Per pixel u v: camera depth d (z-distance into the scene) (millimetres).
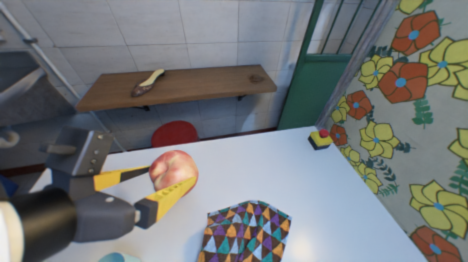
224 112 1309
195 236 441
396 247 447
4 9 613
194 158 622
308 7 904
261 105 1360
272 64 1105
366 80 533
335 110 682
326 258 422
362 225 483
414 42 401
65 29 712
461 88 335
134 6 717
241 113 1367
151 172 275
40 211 118
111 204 147
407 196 457
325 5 919
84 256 399
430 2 365
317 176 593
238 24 876
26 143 1060
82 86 897
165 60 910
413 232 453
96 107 690
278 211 495
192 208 492
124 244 421
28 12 649
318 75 1037
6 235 93
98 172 152
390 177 496
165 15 767
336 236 459
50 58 772
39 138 1056
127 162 594
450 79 349
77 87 895
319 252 430
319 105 1238
